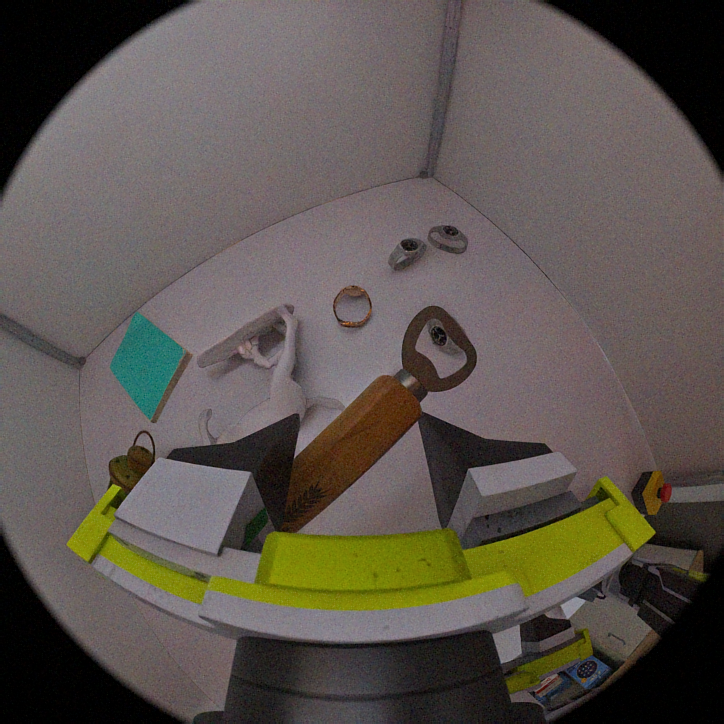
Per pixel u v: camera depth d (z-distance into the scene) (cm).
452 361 37.8
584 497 28.7
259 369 37.7
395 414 11.1
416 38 19.4
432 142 46.8
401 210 50.8
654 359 26.1
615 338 34.0
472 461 7.0
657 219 15.8
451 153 46.2
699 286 13.0
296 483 10.3
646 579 8.7
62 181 11.4
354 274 43.8
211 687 13.4
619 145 14.3
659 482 22.5
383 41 19.4
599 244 28.9
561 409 34.5
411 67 26.2
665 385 24.5
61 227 16.6
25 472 12.4
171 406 35.4
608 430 32.5
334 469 10.6
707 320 13.1
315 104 29.0
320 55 19.7
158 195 27.9
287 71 20.7
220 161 30.4
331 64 22.1
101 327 38.2
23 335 18.6
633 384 32.5
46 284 19.9
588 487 29.2
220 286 43.9
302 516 10.4
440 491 8.6
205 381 37.0
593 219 27.3
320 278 43.6
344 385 36.7
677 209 11.6
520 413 34.6
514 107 24.8
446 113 37.9
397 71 26.7
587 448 31.7
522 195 38.2
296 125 31.6
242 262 46.0
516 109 24.8
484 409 35.0
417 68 26.6
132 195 24.2
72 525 18.1
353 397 36.0
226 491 5.4
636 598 8.1
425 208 51.3
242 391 36.4
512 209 42.8
